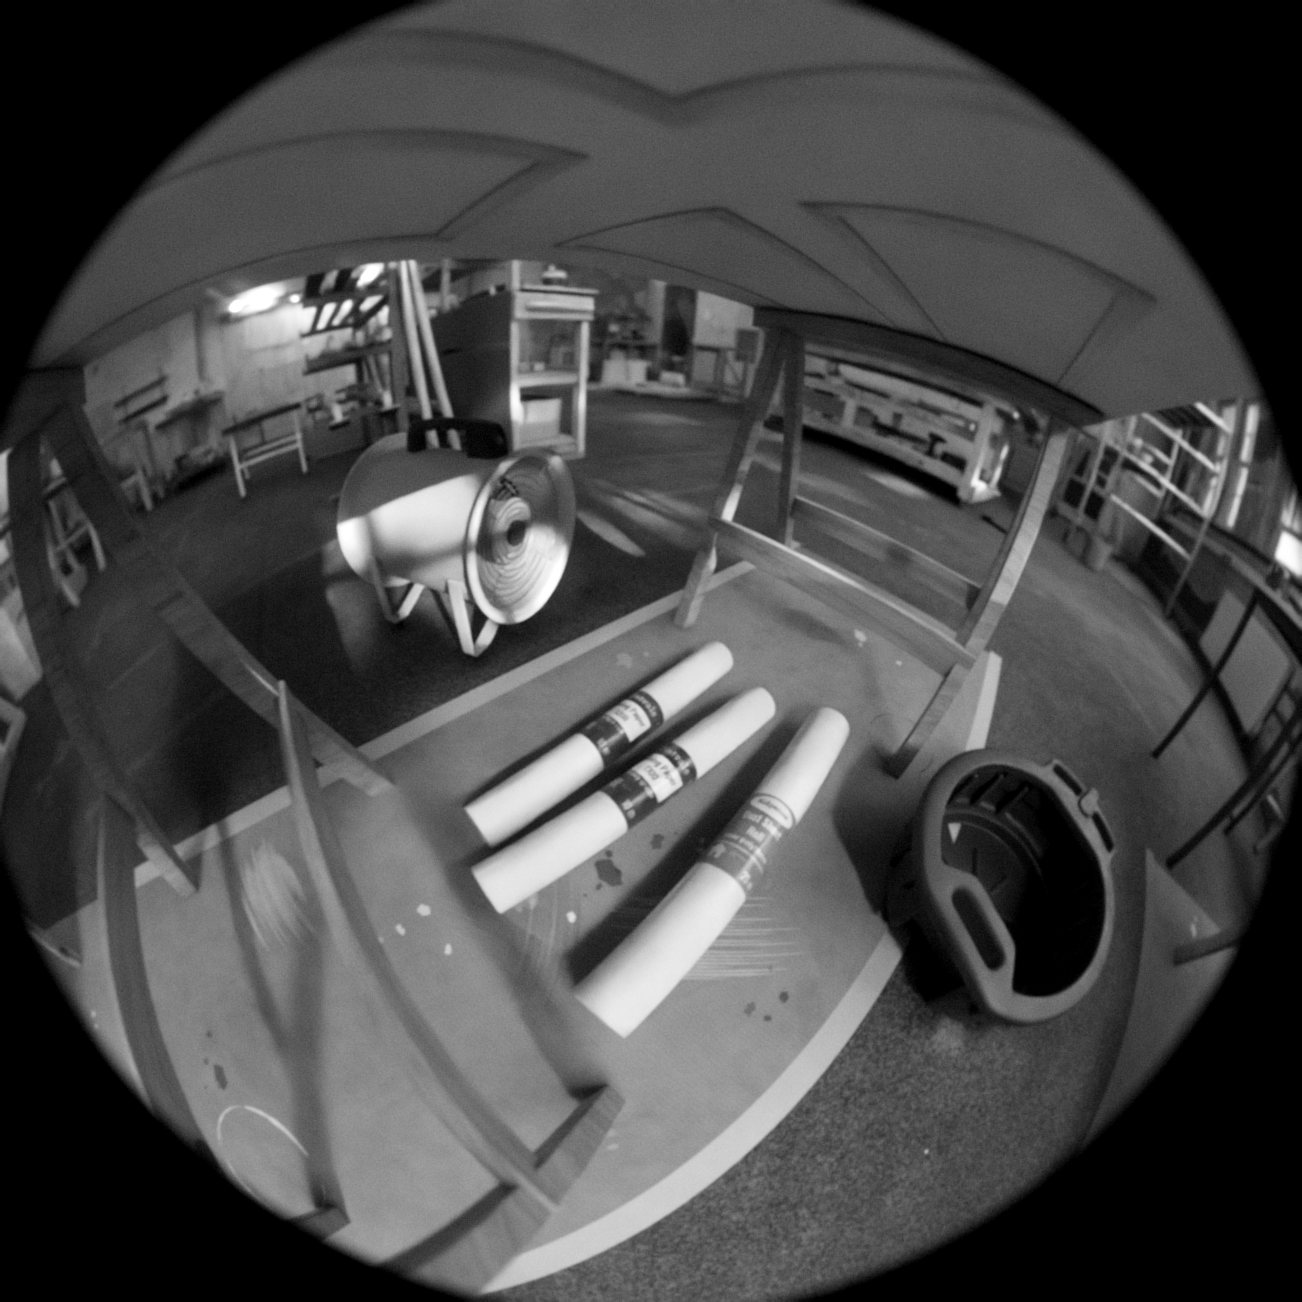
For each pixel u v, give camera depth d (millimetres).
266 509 1597
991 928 302
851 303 443
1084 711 811
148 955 199
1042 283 118
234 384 2958
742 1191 170
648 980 356
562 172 155
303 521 1434
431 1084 145
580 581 1113
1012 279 141
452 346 1895
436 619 946
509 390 1640
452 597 732
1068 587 1619
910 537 1676
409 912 441
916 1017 333
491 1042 326
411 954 395
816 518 1017
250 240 108
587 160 139
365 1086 230
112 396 1501
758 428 776
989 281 167
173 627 251
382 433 2554
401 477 703
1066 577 1755
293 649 816
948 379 2059
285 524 1419
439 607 984
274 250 145
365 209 146
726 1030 359
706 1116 266
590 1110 229
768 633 988
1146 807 501
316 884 239
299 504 1612
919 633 609
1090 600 1549
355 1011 310
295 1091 179
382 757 632
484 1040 326
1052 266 91
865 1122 224
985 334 312
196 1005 195
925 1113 206
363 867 475
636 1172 202
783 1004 382
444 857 516
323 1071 223
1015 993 225
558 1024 358
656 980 358
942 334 418
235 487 2055
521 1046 328
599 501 1593
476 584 668
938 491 2695
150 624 817
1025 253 98
